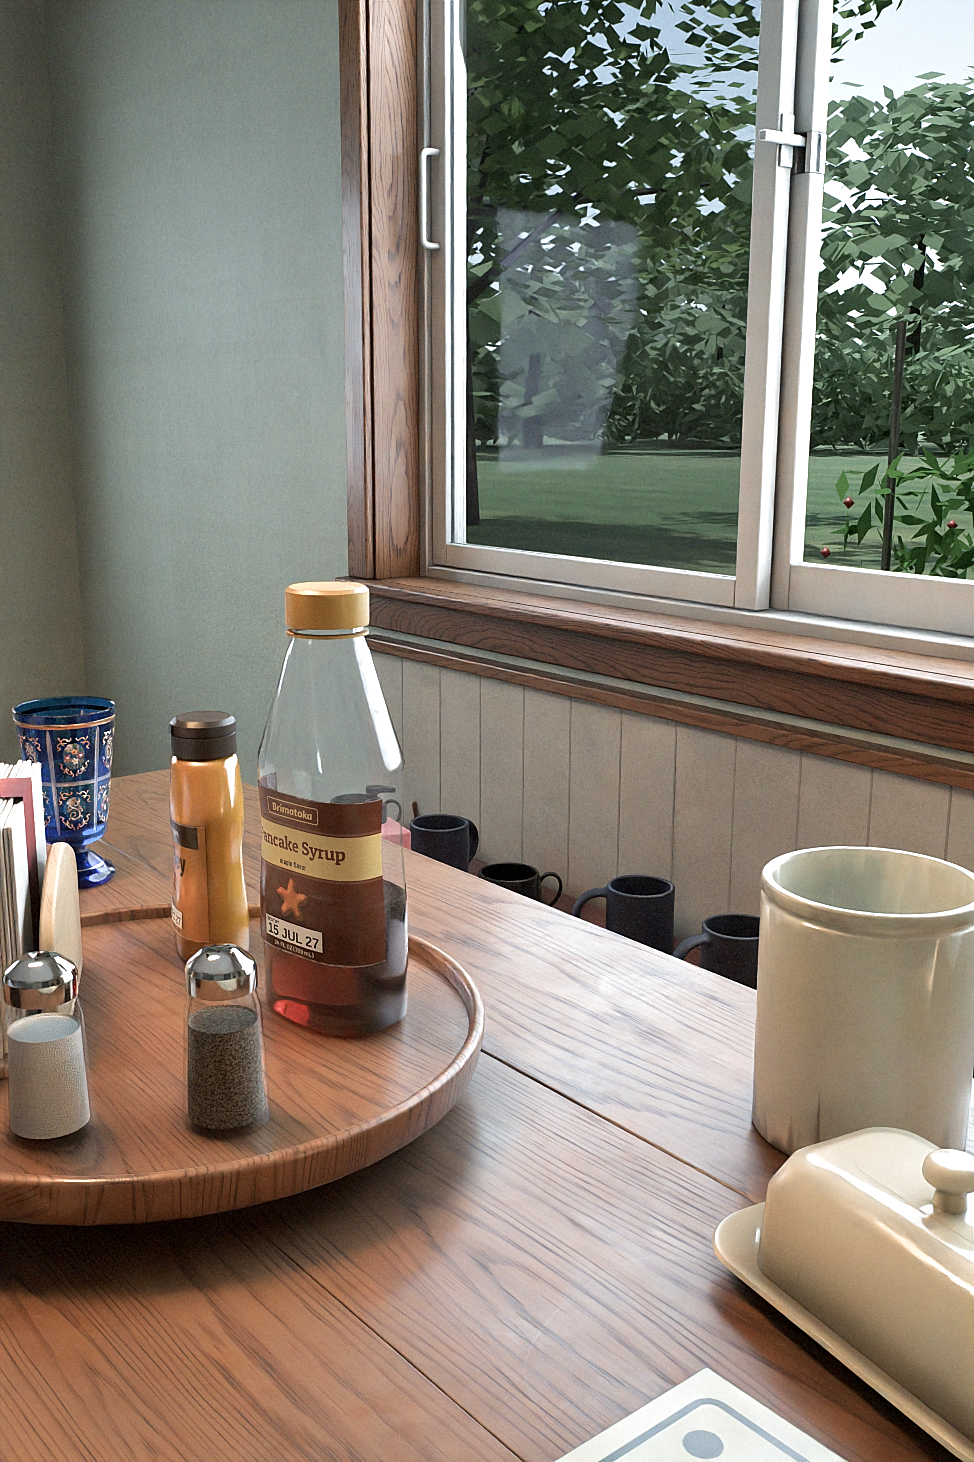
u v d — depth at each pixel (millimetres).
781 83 1719
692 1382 554
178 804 853
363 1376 565
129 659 3143
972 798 1509
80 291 3079
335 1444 528
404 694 2299
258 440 2587
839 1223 578
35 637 3257
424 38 2209
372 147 2206
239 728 2793
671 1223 670
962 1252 541
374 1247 651
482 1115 771
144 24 2701
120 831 1280
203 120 2582
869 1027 690
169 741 3044
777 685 1706
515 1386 559
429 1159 726
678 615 1957
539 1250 649
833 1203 583
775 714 1731
